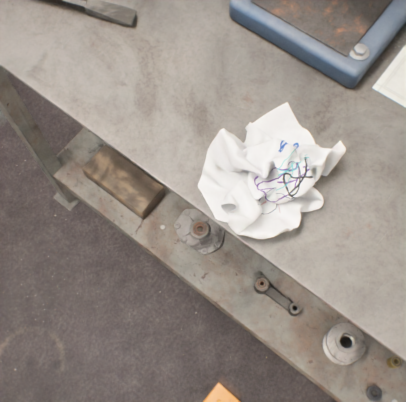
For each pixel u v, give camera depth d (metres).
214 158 0.588
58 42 0.679
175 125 0.626
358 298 0.540
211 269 1.261
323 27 0.630
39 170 1.581
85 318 1.407
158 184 1.301
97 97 0.645
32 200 1.544
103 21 0.690
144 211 1.283
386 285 0.544
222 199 0.579
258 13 0.646
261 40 0.670
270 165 0.557
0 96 1.047
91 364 1.361
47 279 1.451
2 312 1.420
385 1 0.642
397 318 0.531
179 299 1.418
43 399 1.332
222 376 1.339
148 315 1.404
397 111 0.623
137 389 1.334
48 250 1.484
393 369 1.160
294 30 0.634
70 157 1.390
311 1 0.646
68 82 0.655
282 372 1.338
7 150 1.611
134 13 0.678
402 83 0.636
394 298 0.539
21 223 1.518
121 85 0.650
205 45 0.669
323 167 0.556
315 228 0.571
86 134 1.415
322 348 1.182
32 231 1.507
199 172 0.601
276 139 0.578
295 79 0.645
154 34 0.679
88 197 1.344
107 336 1.387
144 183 1.303
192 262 1.269
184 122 0.627
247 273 1.254
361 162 0.599
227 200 0.549
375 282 0.546
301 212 0.578
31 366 1.364
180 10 0.693
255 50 0.664
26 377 1.354
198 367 1.349
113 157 1.334
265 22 0.643
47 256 1.477
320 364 1.169
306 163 0.543
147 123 0.628
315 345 1.185
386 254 0.557
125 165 1.324
